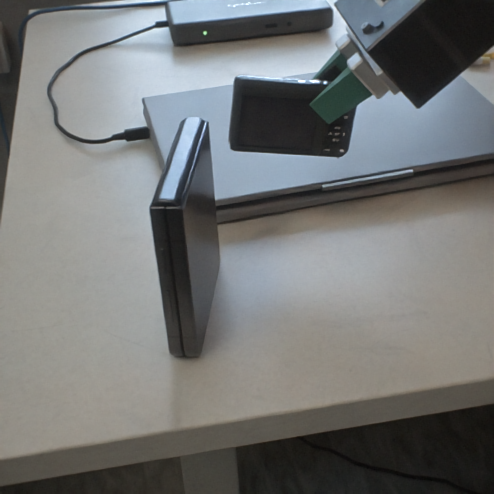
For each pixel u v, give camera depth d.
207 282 0.569
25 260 0.648
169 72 0.933
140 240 0.663
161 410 0.511
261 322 0.575
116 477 1.393
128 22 1.070
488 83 0.872
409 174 0.686
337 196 0.687
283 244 0.650
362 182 0.679
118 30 1.048
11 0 1.185
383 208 0.685
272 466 1.397
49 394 0.527
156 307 0.593
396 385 0.519
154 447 0.503
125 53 0.984
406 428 1.452
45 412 0.514
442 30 0.534
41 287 0.618
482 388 0.525
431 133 0.736
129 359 0.550
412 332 0.559
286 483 1.367
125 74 0.934
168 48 0.991
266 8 1.002
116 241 0.663
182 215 0.476
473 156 0.700
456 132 0.736
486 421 1.457
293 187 0.673
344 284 0.605
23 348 0.564
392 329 0.562
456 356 0.538
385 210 0.683
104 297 0.605
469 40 0.540
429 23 0.530
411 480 1.361
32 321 0.587
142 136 0.796
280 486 1.363
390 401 0.517
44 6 1.198
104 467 0.505
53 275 0.630
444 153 0.706
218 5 1.019
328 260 0.630
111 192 0.726
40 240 0.670
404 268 0.617
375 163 0.698
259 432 0.512
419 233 0.653
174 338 0.532
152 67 0.947
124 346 0.561
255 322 0.575
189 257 0.498
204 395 0.520
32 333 0.576
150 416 0.507
